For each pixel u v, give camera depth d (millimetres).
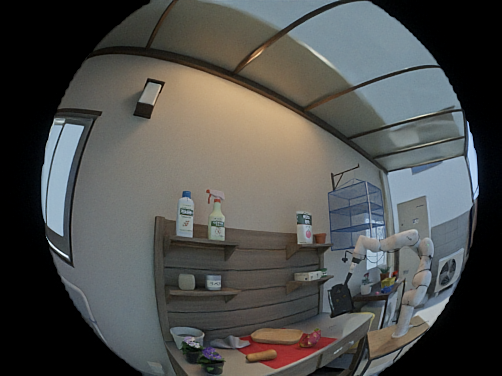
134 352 526
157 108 1042
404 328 583
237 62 1574
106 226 735
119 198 816
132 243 806
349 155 2328
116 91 865
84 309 423
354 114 2362
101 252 678
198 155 1151
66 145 607
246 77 1521
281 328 1071
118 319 592
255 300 1079
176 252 902
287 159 1596
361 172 2439
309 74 1799
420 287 609
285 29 930
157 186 962
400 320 645
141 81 990
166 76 1116
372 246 963
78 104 650
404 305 681
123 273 725
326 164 1927
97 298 557
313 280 1199
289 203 1488
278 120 1662
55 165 528
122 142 874
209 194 1022
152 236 882
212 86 1336
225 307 960
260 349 742
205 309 892
